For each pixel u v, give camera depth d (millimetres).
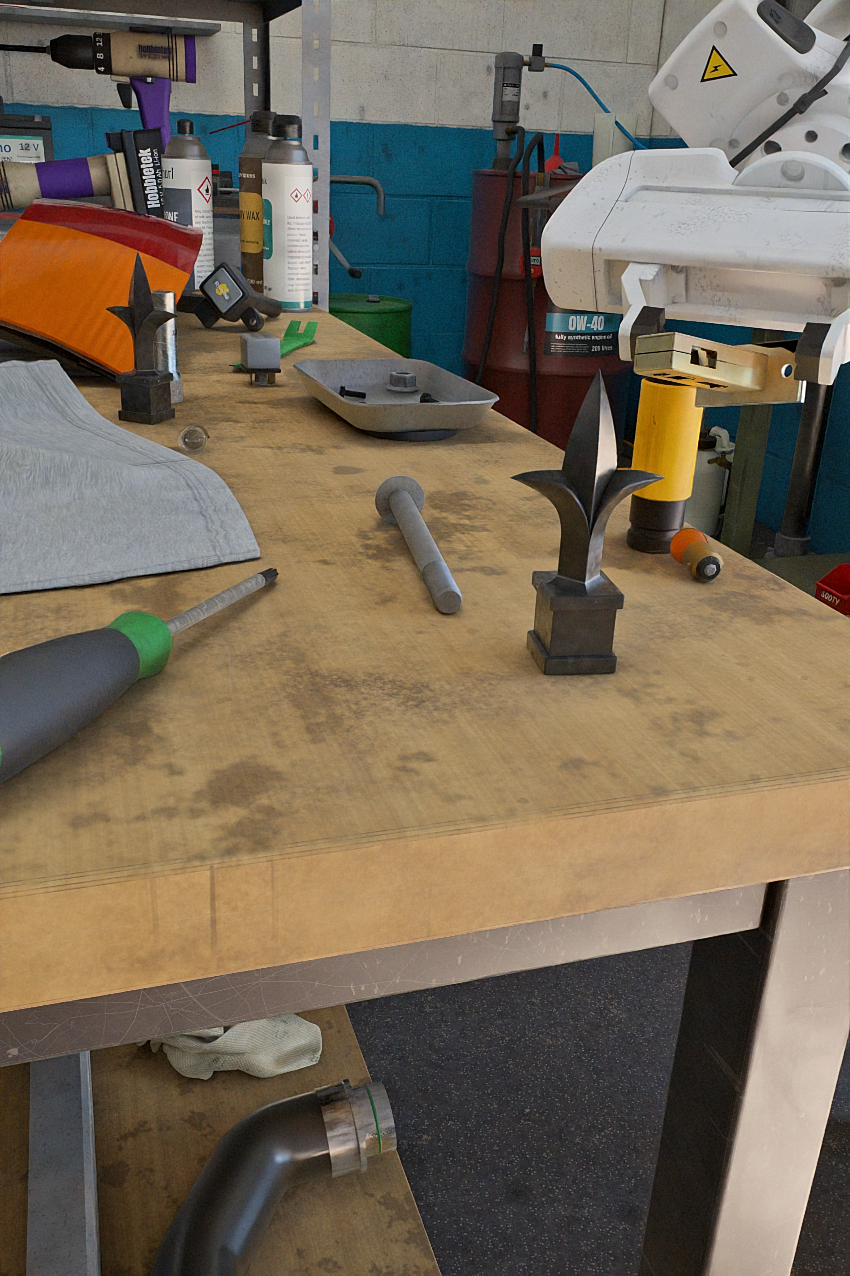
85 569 485
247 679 402
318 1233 934
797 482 2925
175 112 3531
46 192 1464
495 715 384
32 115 3414
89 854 299
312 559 523
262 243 1358
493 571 519
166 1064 1099
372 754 355
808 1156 483
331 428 775
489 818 324
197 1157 999
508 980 1532
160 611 457
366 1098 977
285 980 366
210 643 430
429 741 365
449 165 3845
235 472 659
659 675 420
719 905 414
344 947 324
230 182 3311
